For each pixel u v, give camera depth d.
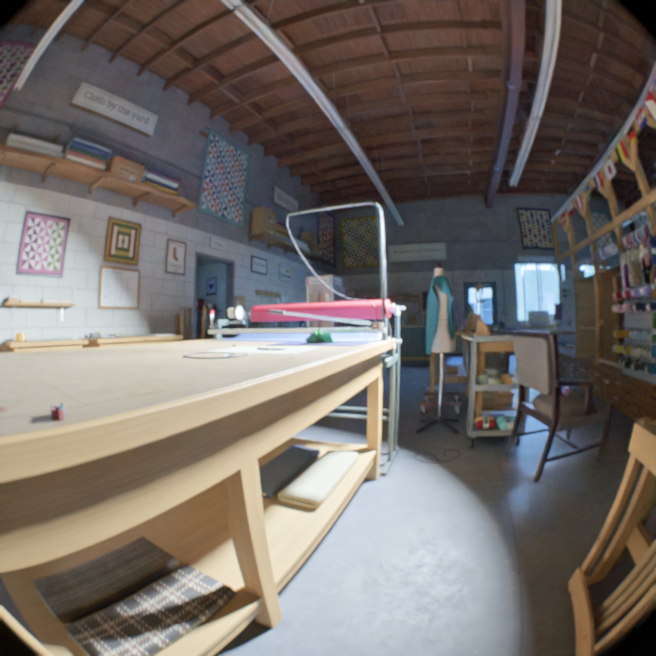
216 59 3.055
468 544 1.041
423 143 5.957
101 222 2.801
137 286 3.397
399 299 8.932
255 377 0.656
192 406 0.439
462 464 1.938
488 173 6.986
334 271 9.876
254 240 5.861
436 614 0.640
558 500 1.136
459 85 3.748
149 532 0.858
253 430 0.683
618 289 2.651
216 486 1.357
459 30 2.236
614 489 0.940
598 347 2.830
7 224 1.570
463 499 1.467
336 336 2.196
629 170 4.101
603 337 2.788
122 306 3.173
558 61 2.077
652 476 0.385
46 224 2.068
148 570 0.593
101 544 0.670
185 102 3.721
